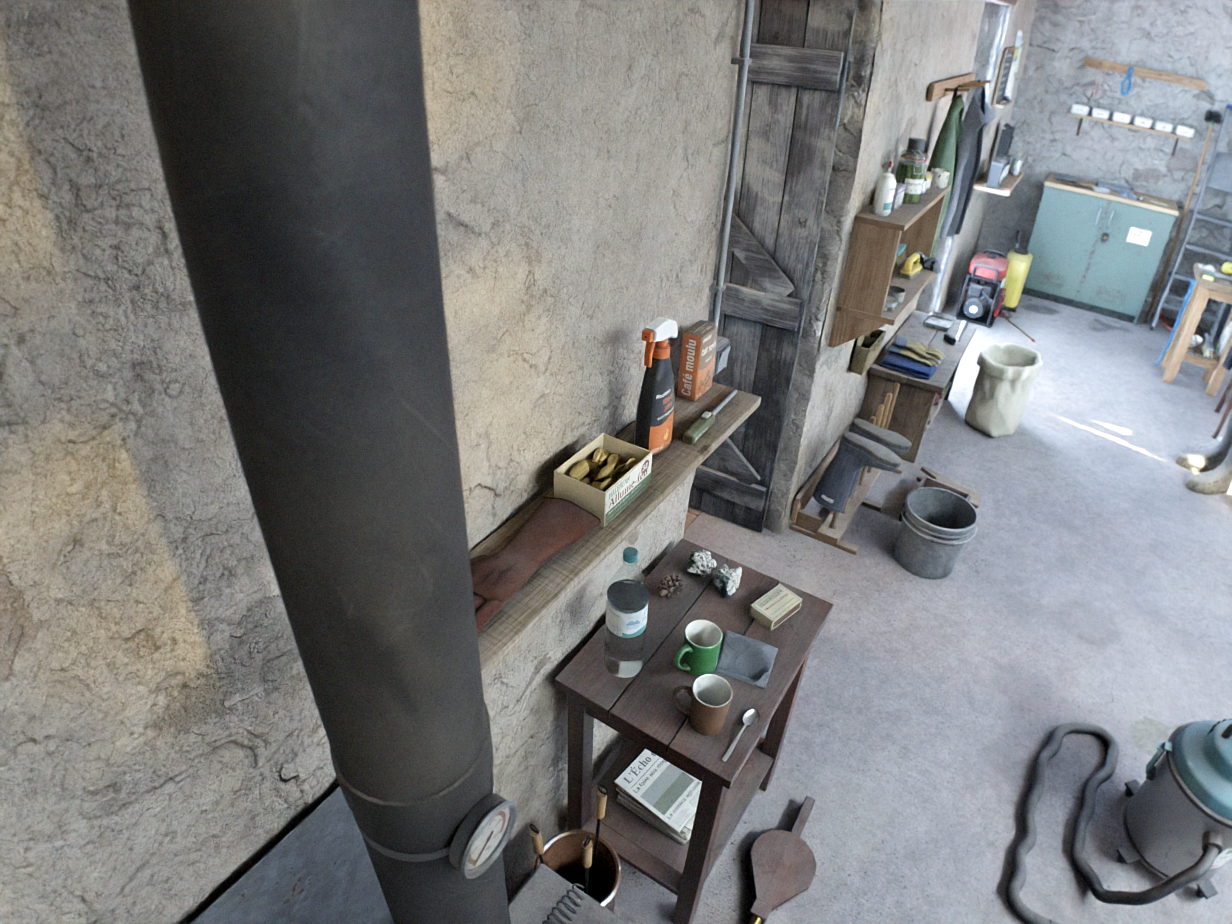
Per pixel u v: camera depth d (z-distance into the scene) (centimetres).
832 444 336.6
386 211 31.3
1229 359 393.1
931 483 328.8
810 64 210.1
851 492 305.8
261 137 27.3
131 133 53.9
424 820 54.5
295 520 38.2
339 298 31.7
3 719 59.5
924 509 298.2
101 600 65.0
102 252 55.5
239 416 35.6
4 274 49.8
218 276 30.9
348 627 42.5
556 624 151.0
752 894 185.2
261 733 89.3
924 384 331.8
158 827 79.8
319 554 39.3
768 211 241.6
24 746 61.9
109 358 59.1
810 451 300.7
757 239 248.4
